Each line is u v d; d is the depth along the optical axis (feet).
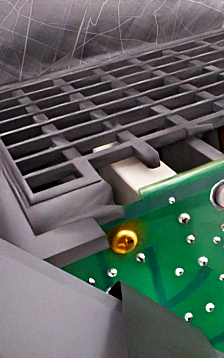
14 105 0.529
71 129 0.430
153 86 0.523
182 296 0.379
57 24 0.576
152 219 0.339
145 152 0.371
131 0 0.605
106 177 0.433
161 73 0.540
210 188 0.351
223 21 0.674
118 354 0.170
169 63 0.562
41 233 0.294
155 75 0.541
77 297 0.184
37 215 0.312
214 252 0.377
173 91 0.499
